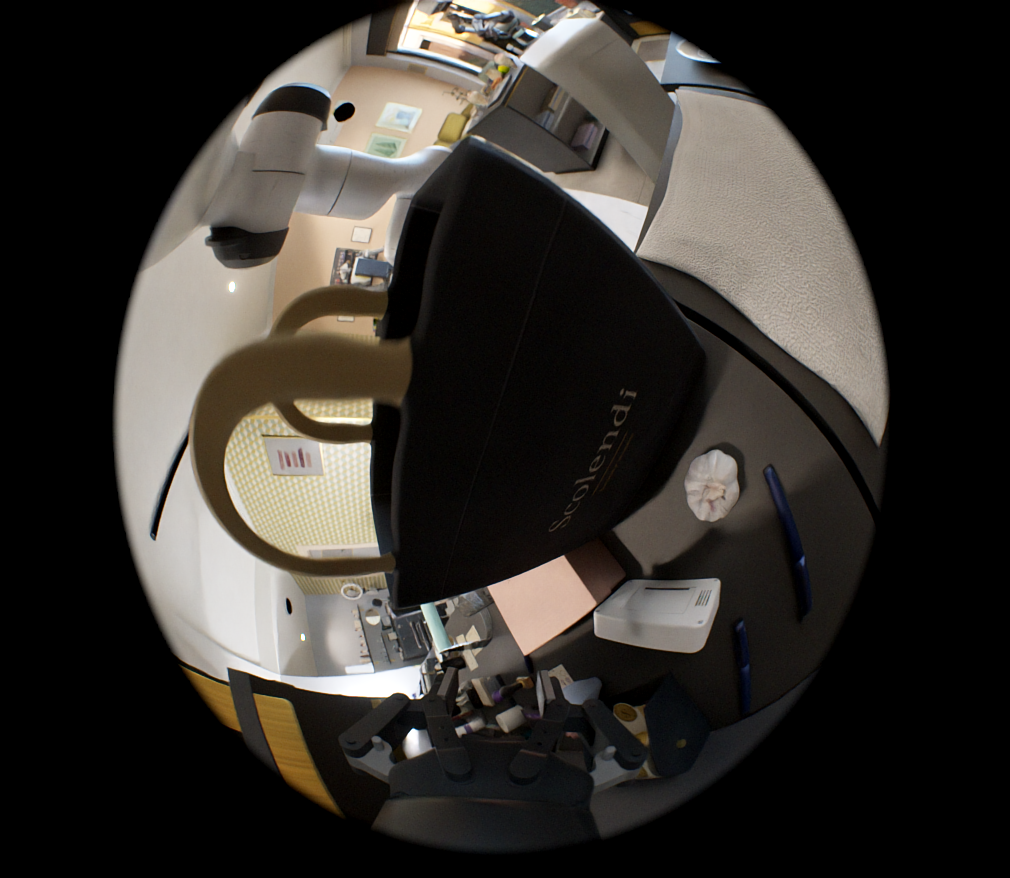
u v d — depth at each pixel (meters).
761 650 0.065
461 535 0.106
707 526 0.154
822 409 0.063
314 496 2.305
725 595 0.123
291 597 2.395
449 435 0.075
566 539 0.180
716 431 0.155
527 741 0.054
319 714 0.092
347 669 1.620
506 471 0.097
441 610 2.062
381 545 0.154
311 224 2.239
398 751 0.279
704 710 0.082
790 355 0.089
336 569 0.079
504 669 0.406
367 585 3.822
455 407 0.071
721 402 0.151
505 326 0.066
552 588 0.227
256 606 1.421
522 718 0.317
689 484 0.150
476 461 0.086
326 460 2.183
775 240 0.073
